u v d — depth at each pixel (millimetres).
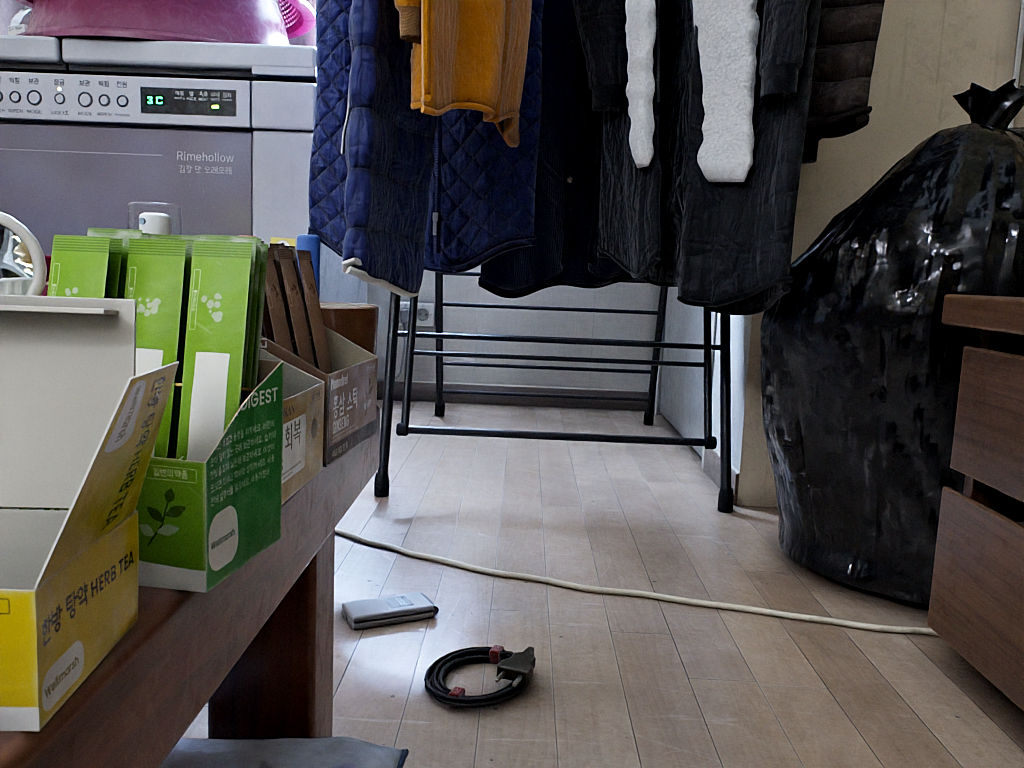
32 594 205
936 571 1003
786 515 1320
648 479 1845
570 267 1802
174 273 332
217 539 306
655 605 1151
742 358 1672
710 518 1570
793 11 1040
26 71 1934
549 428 2382
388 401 1651
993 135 1112
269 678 664
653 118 1249
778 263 1127
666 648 1021
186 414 328
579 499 1663
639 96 1236
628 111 1259
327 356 561
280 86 1866
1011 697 843
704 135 1173
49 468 268
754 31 1101
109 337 267
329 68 1596
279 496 356
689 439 1606
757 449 1650
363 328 624
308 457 452
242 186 1910
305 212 1907
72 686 229
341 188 1611
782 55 1055
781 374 1240
